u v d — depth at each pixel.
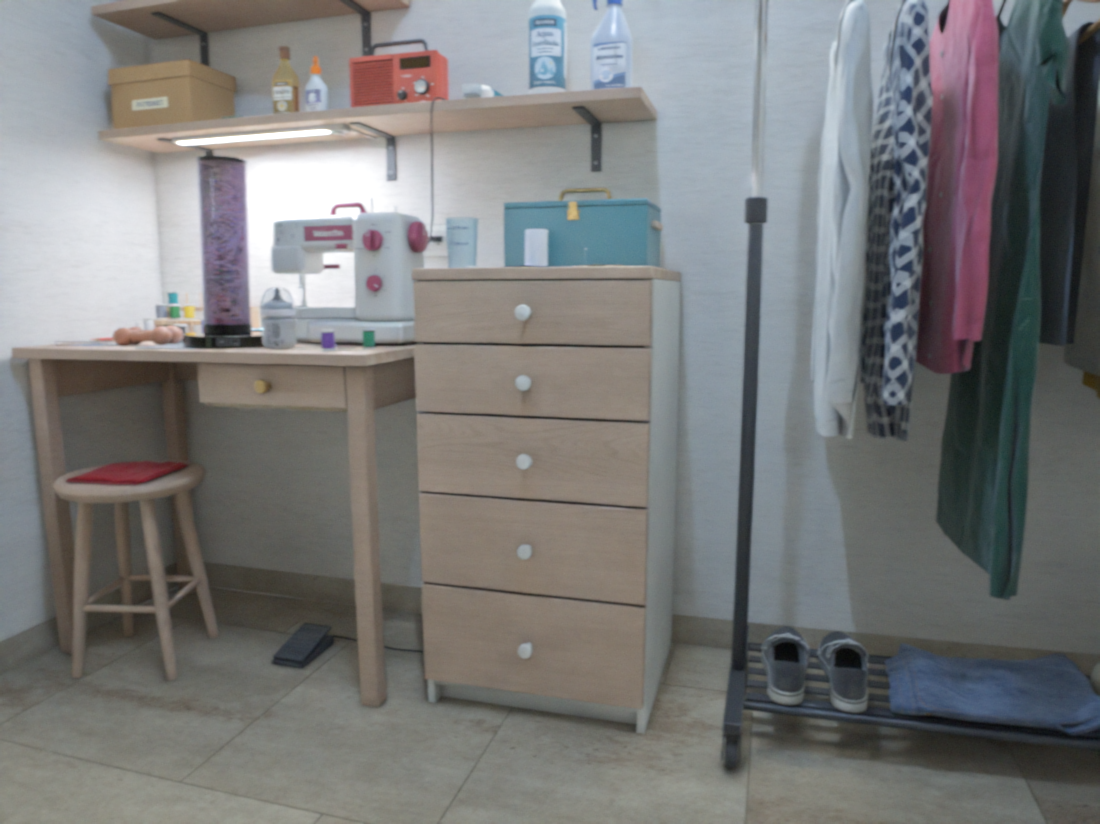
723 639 1.892
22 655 1.789
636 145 1.773
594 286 1.401
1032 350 1.171
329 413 2.092
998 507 1.216
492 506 1.519
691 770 1.406
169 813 1.274
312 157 1.993
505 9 1.805
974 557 1.405
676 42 1.716
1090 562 1.647
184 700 1.641
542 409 1.462
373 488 1.569
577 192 1.670
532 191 1.854
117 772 1.383
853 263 1.184
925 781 1.361
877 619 1.788
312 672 1.774
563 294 1.418
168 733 1.514
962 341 1.240
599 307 1.404
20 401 1.767
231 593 2.239
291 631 1.990
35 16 1.743
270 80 1.993
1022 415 1.188
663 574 1.705
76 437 1.923
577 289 1.410
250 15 1.896
